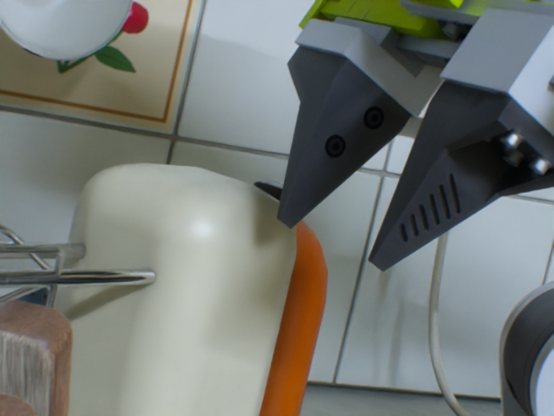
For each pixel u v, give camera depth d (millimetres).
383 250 495
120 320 564
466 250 1065
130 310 561
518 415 606
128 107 925
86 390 573
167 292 555
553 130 474
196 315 558
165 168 586
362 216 1020
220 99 953
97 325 570
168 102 937
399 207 492
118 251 565
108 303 567
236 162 968
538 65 467
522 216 1081
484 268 1076
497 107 468
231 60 950
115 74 917
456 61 494
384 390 1067
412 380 1069
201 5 937
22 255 549
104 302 568
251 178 975
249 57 956
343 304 1028
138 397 561
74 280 521
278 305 595
